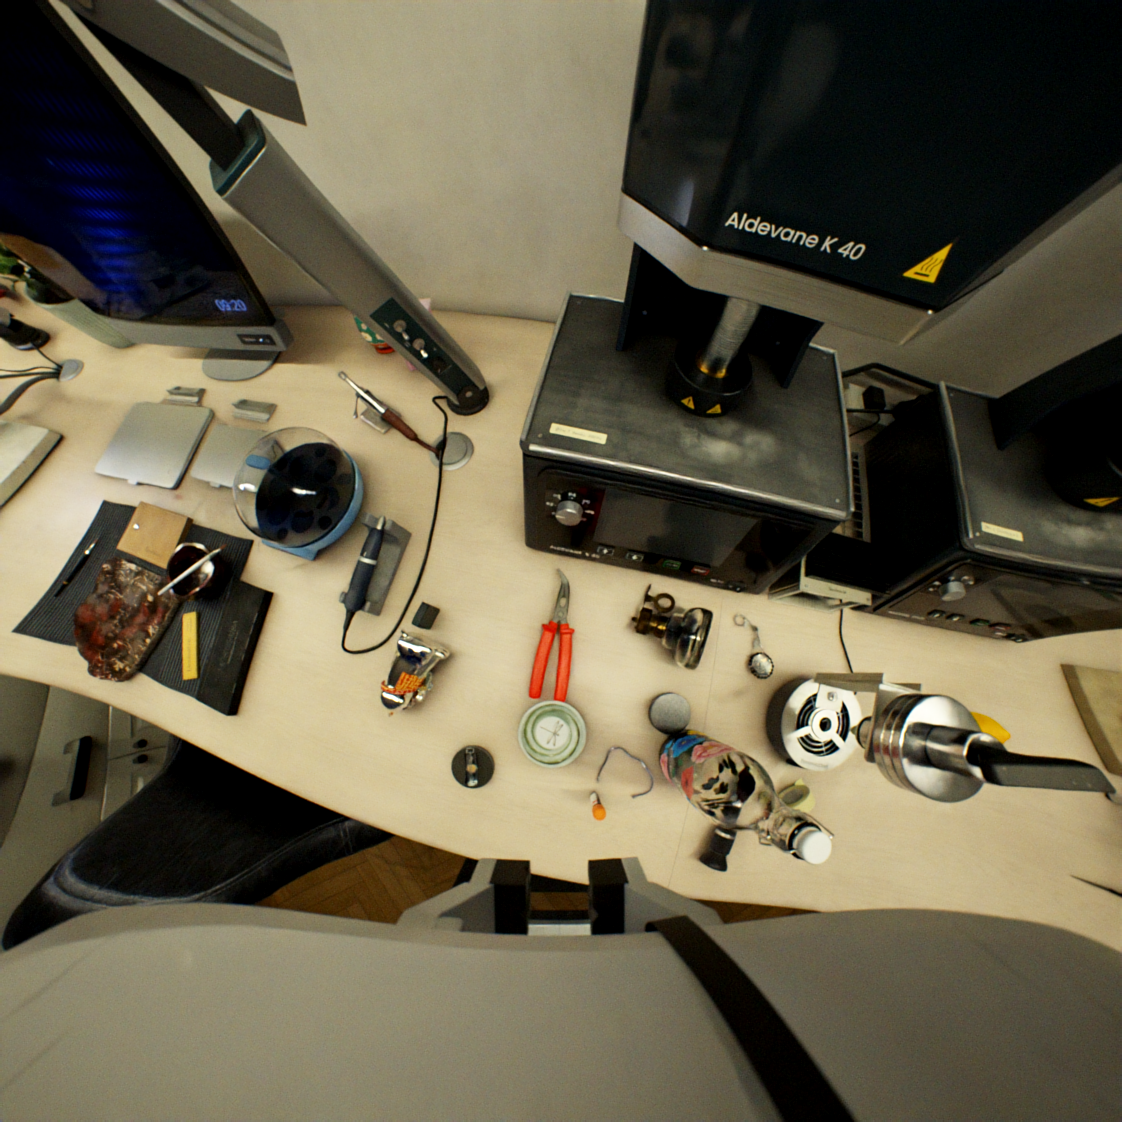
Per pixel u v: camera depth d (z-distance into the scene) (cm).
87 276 54.5
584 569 59.6
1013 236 13.1
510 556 60.4
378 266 38.1
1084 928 42.8
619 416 41.6
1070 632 45.7
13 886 73.3
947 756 25.9
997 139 11.3
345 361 73.3
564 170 45.8
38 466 68.6
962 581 41.6
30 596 59.3
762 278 18.0
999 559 37.5
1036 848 45.0
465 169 47.6
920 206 12.8
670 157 15.3
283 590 59.3
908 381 62.7
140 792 47.0
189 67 21.3
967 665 52.9
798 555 45.7
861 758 49.6
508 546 60.9
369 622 57.7
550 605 58.1
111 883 37.3
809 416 41.5
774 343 41.4
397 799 49.9
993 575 39.2
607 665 55.4
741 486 38.4
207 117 23.0
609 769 51.0
